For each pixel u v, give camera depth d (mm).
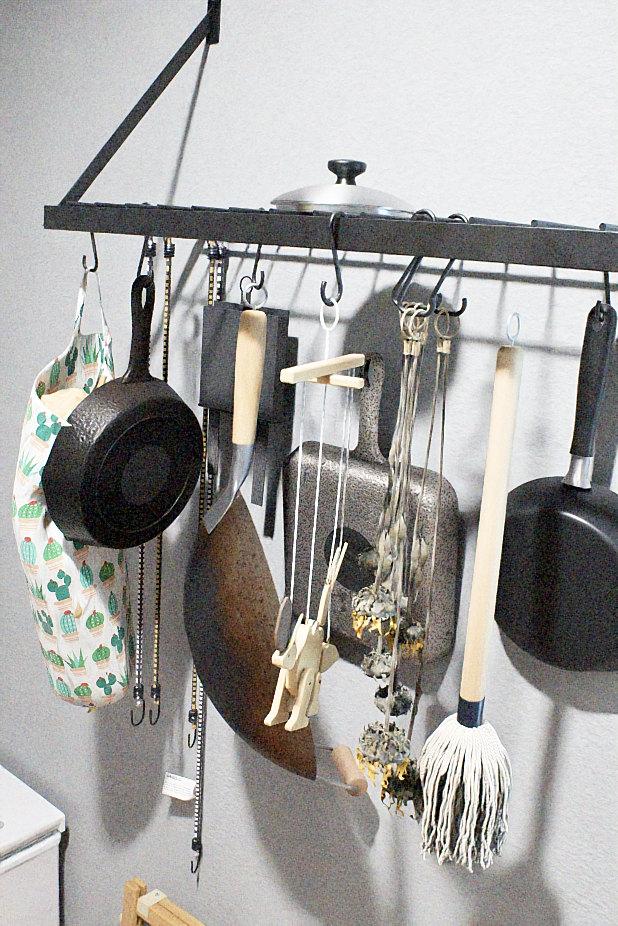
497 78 1018
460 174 1066
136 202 1452
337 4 1146
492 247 741
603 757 1048
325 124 1185
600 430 997
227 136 1303
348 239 836
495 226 737
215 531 1091
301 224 870
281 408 1248
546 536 972
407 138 1107
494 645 1126
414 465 1168
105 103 1470
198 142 1343
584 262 692
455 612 1157
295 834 1412
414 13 1076
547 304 1018
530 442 1055
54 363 1202
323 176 1199
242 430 1089
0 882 1734
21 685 1907
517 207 1025
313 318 1244
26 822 1778
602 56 937
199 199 1358
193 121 1343
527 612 1019
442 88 1066
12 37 1615
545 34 974
